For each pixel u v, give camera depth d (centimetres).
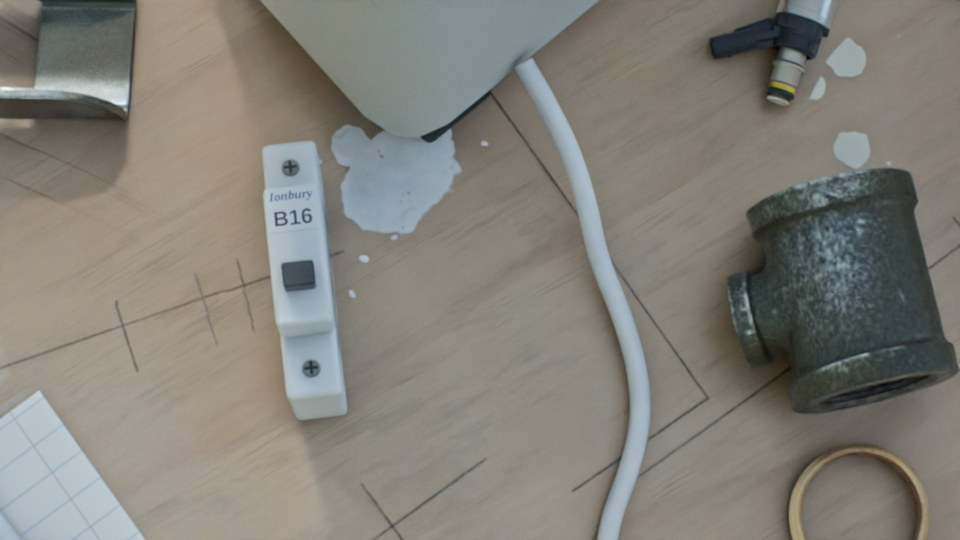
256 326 68.0
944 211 69.4
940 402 67.9
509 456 67.2
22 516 66.3
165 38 70.3
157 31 70.4
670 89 70.2
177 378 67.6
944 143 70.0
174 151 69.4
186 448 67.0
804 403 64.0
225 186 69.1
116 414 67.3
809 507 67.0
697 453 67.3
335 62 64.1
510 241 68.9
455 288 68.5
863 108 70.2
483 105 70.0
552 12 64.4
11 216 68.7
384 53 58.7
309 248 62.2
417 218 68.9
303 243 62.3
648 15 70.8
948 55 70.8
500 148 69.6
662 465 67.2
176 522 66.5
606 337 68.2
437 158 69.4
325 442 67.2
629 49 70.5
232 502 66.7
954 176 69.7
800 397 64.1
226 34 70.4
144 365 67.7
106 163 69.2
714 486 67.1
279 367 67.7
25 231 68.6
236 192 69.1
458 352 68.0
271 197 62.5
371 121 69.8
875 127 70.1
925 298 63.8
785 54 69.3
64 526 66.3
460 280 68.5
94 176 69.1
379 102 63.8
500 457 67.2
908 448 67.5
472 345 68.0
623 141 69.8
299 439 67.2
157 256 68.5
